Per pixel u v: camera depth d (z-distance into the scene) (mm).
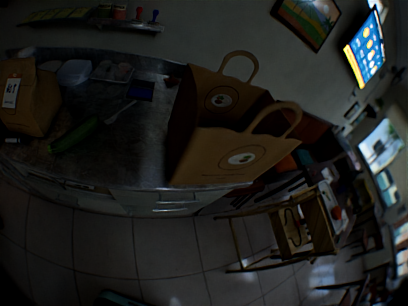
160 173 375
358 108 1525
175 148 378
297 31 620
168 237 884
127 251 673
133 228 822
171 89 658
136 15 473
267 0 503
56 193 417
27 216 327
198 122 527
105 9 356
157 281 585
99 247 587
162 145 440
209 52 693
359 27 470
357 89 1167
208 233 1019
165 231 910
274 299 584
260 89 458
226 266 831
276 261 937
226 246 973
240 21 585
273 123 417
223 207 1247
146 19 501
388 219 804
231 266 839
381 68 923
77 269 355
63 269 276
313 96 1106
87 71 475
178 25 559
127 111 468
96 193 511
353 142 2235
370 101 1531
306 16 544
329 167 1122
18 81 138
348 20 532
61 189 414
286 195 1625
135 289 468
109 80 503
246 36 651
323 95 1123
